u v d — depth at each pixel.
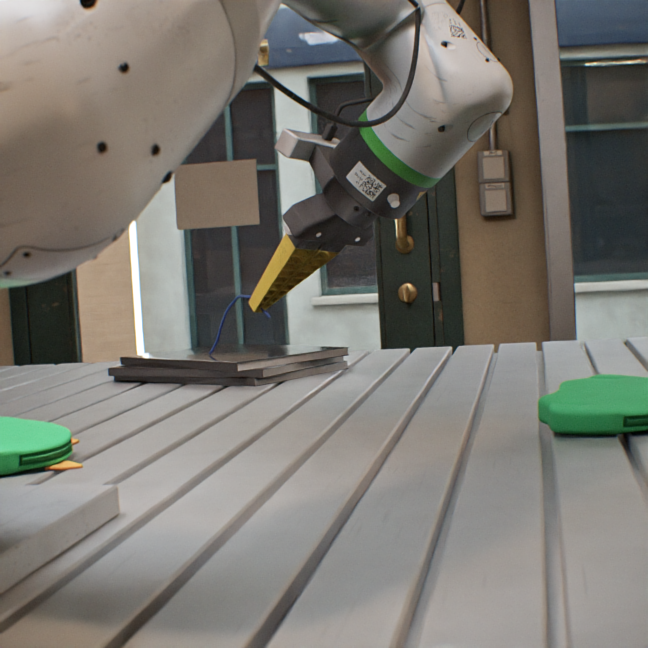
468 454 0.921
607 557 0.557
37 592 0.558
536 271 2.745
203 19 0.525
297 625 0.489
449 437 0.931
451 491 0.779
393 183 1.228
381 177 1.226
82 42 0.468
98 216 0.475
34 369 1.719
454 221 2.757
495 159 2.698
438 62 1.171
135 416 1.159
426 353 1.611
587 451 0.831
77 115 0.455
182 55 0.510
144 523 0.718
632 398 0.900
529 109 2.720
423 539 0.620
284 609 0.542
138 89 0.484
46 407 1.267
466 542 0.607
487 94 1.168
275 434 1.000
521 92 2.720
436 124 1.185
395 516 0.677
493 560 0.569
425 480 0.772
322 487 0.771
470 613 0.490
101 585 0.564
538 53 2.611
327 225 1.280
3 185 0.448
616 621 0.462
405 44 1.185
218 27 0.535
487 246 2.760
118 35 0.482
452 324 2.776
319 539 0.639
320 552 0.637
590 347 1.551
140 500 0.760
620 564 0.543
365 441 0.938
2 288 2.975
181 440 1.005
